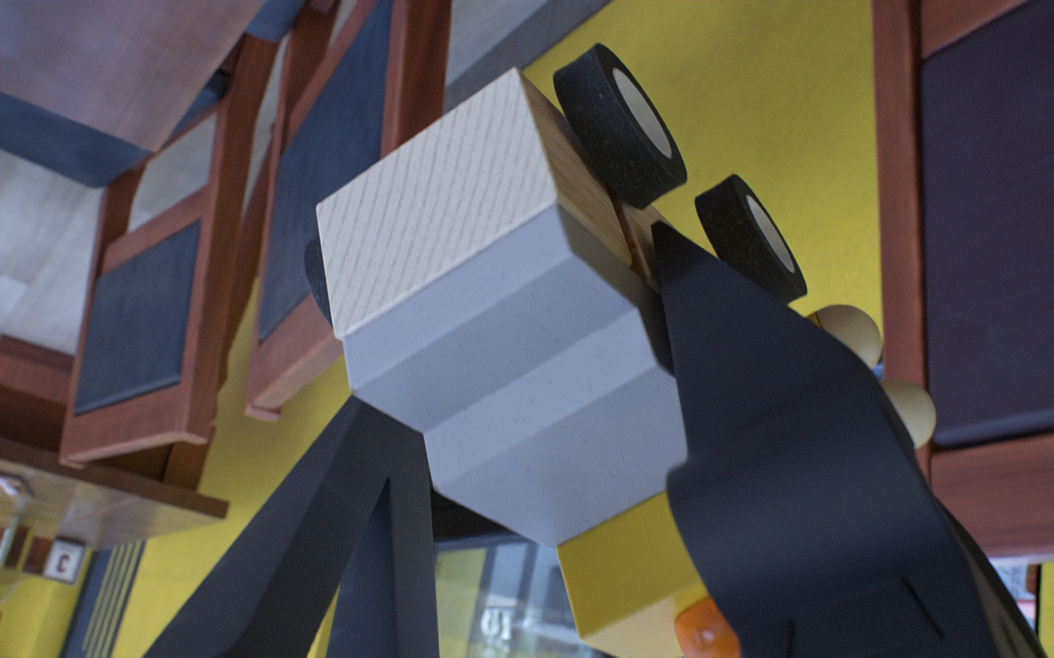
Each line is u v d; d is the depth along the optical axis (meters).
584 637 0.160
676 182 0.157
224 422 2.532
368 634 0.160
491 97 0.152
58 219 2.905
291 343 0.967
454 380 0.146
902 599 0.089
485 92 0.153
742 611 0.094
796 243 0.994
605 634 0.160
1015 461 0.581
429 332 0.140
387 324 0.145
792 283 0.180
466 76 1.891
